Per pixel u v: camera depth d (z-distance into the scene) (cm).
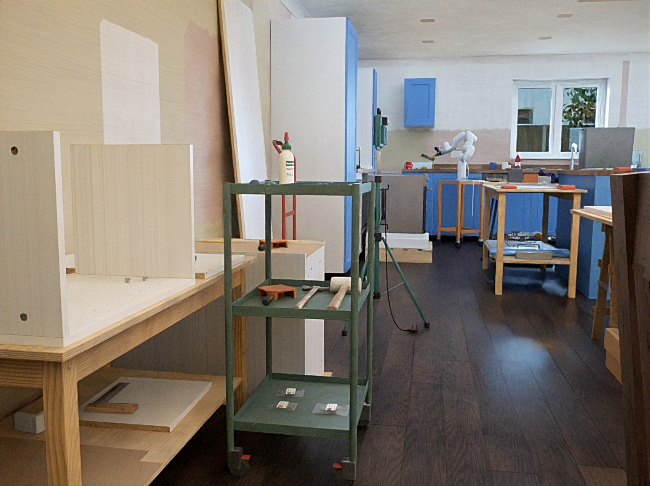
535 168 775.3
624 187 46.7
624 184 46.7
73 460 111.6
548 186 455.2
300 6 537.1
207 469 181.5
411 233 587.1
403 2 525.7
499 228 432.0
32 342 106.3
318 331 250.9
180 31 302.7
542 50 733.3
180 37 302.9
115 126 243.2
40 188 102.5
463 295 434.1
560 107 786.7
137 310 131.7
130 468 147.6
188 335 232.5
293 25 462.7
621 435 206.2
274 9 477.0
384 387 250.6
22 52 187.1
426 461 187.3
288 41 464.8
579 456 190.9
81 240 166.6
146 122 269.4
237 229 400.3
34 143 101.7
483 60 779.1
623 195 46.8
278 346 226.5
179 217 160.6
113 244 165.0
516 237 567.2
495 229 743.6
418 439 202.5
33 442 161.2
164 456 154.5
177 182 159.6
